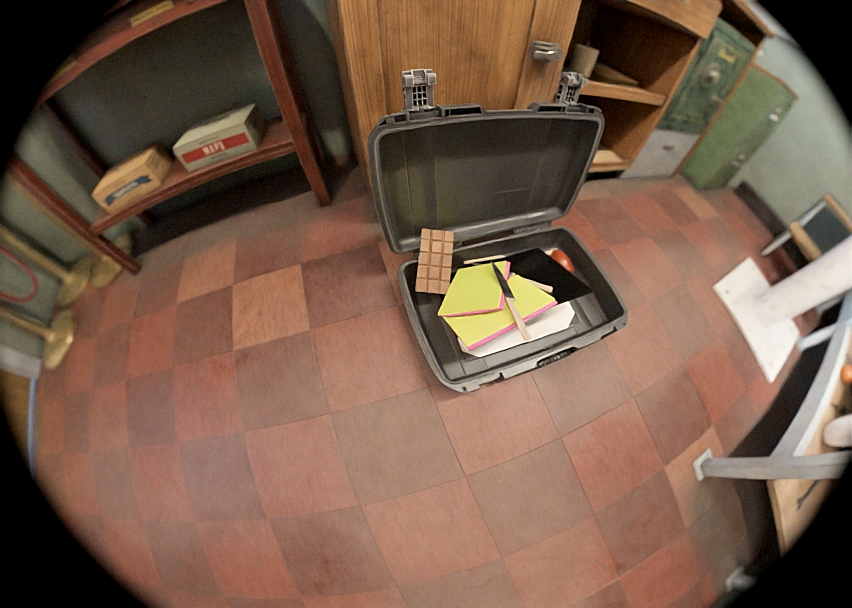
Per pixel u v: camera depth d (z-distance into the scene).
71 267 0.742
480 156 0.510
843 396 0.299
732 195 1.084
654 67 0.581
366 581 0.361
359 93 0.435
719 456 0.465
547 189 0.648
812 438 0.269
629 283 0.740
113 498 0.346
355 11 0.286
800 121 0.541
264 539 0.389
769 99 0.490
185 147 0.537
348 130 0.928
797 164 0.665
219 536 0.372
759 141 0.742
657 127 0.735
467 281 0.622
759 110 0.559
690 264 0.791
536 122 0.468
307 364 0.608
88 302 0.654
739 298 0.709
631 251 0.803
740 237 0.898
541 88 0.534
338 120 0.874
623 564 0.357
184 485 0.422
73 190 0.525
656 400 0.564
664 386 0.582
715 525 0.362
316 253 0.767
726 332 0.656
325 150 0.972
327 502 0.453
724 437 0.491
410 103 0.372
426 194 0.554
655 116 0.690
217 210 0.873
